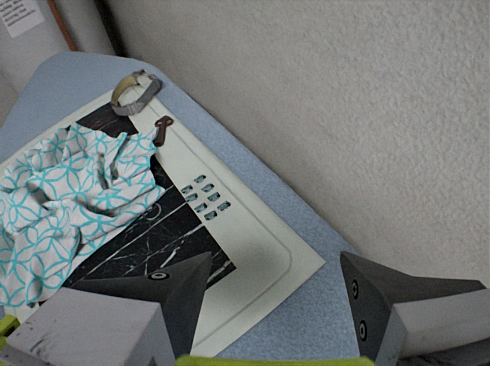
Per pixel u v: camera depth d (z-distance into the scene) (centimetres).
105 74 45.6
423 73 18.8
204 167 29.0
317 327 18.7
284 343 18.2
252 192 26.4
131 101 38.3
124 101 38.6
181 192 27.3
